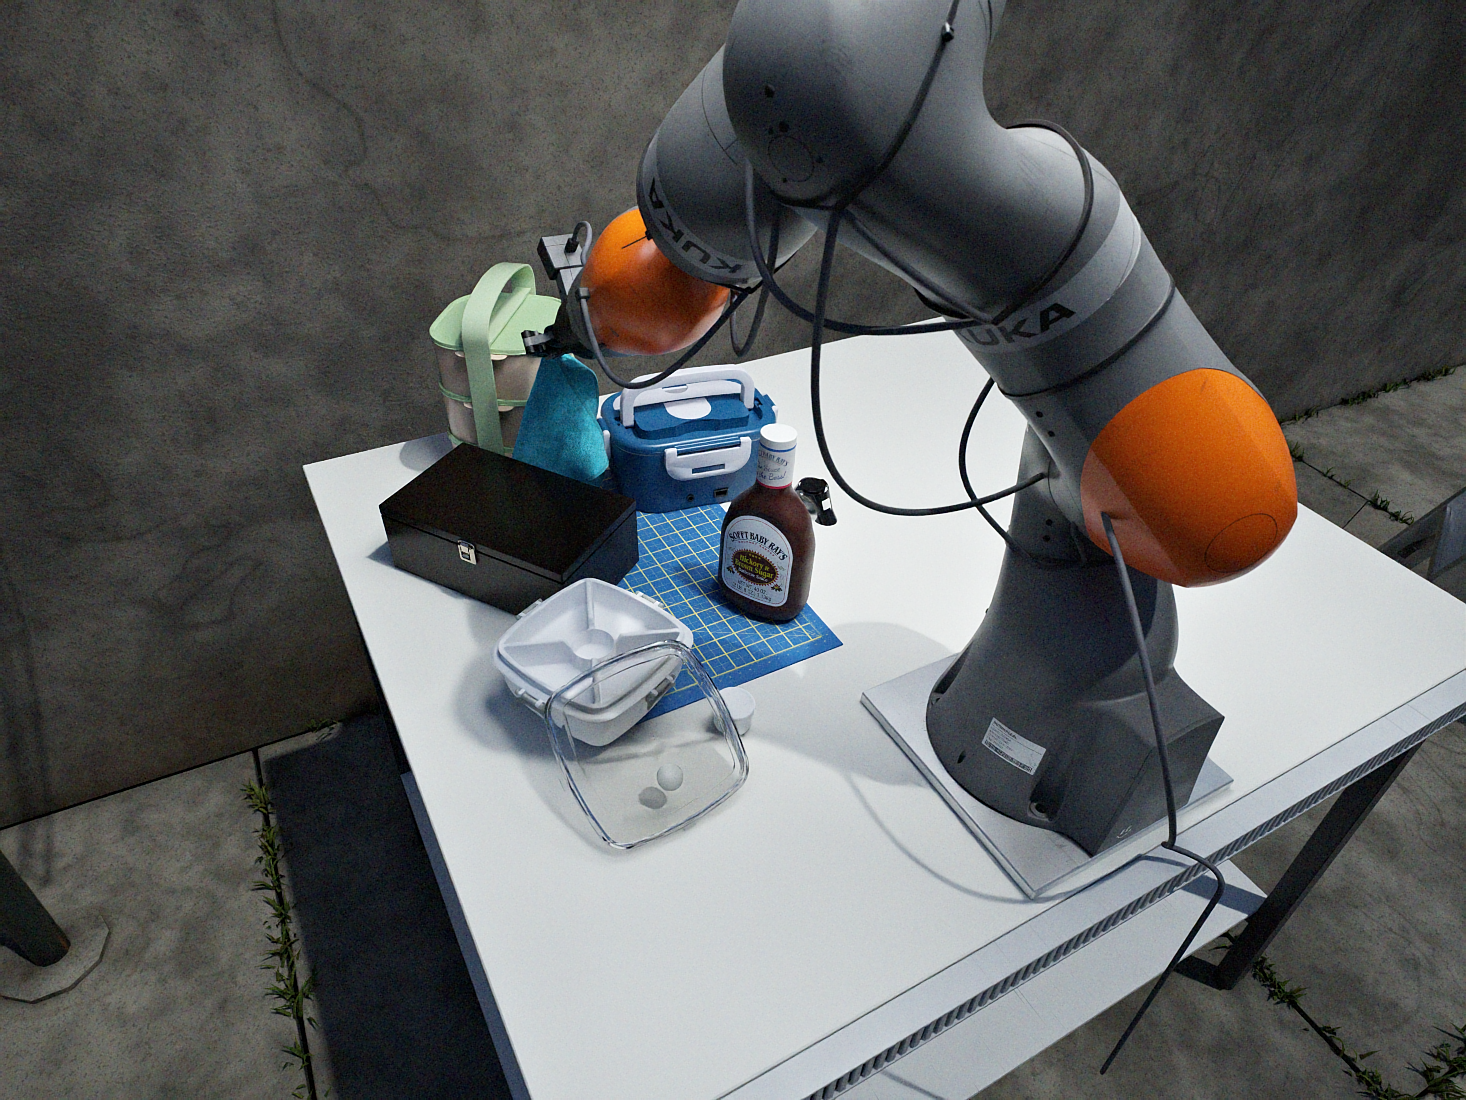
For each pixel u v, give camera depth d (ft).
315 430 5.649
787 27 1.546
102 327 4.818
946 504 4.427
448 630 3.668
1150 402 2.101
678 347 2.857
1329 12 7.495
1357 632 3.850
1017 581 2.855
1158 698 2.785
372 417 5.767
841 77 1.532
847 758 3.261
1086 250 1.921
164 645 6.010
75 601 5.579
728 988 2.630
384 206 5.103
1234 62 7.337
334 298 5.260
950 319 2.133
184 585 5.837
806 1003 2.605
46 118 4.238
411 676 3.478
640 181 2.349
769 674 3.551
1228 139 7.800
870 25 1.522
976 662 3.073
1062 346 2.053
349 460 4.526
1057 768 2.963
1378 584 4.091
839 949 2.729
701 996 2.610
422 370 5.741
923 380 5.334
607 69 5.224
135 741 6.320
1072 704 2.815
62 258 4.569
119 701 6.093
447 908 5.095
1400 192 9.352
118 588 5.654
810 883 2.888
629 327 2.807
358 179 4.968
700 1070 2.461
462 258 5.459
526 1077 2.433
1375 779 4.438
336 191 4.952
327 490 4.335
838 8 1.511
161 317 4.916
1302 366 10.397
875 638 3.721
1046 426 2.231
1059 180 1.853
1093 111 6.974
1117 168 7.415
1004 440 4.878
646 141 5.559
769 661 3.591
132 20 4.179
